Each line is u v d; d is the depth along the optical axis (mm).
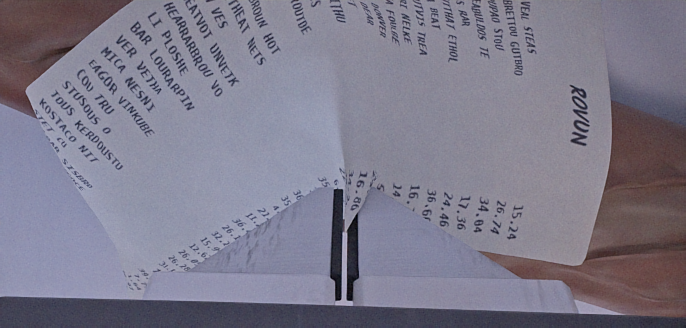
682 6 139
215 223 149
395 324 66
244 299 88
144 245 156
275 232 105
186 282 92
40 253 196
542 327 64
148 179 140
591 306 182
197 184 140
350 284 100
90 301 74
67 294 204
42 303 74
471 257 94
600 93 130
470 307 82
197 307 71
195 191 142
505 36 132
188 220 149
